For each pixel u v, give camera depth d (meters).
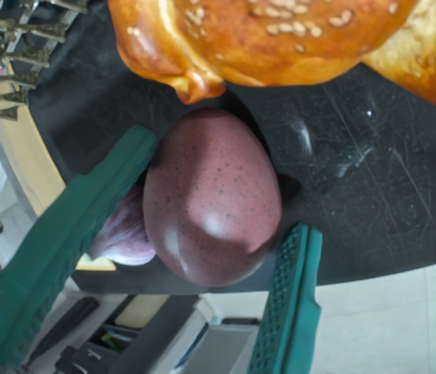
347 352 1.533
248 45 0.064
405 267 0.137
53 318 2.625
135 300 1.912
